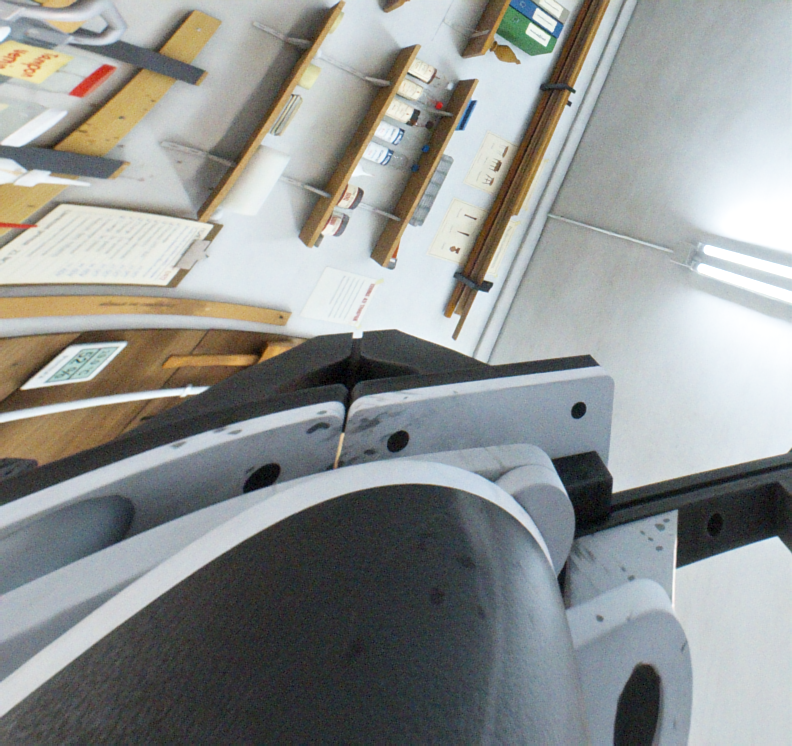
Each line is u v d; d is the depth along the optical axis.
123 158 1.906
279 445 0.074
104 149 1.859
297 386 0.112
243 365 2.095
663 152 2.475
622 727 0.068
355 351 0.133
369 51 2.348
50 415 1.891
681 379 1.865
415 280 2.504
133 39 1.913
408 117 2.327
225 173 2.022
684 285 2.038
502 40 2.756
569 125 3.042
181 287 1.997
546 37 2.660
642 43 3.042
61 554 0.064
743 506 0.096
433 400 0.082
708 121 2.354
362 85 2.333
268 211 2.129
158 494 0.070
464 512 0.055
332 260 2.277
